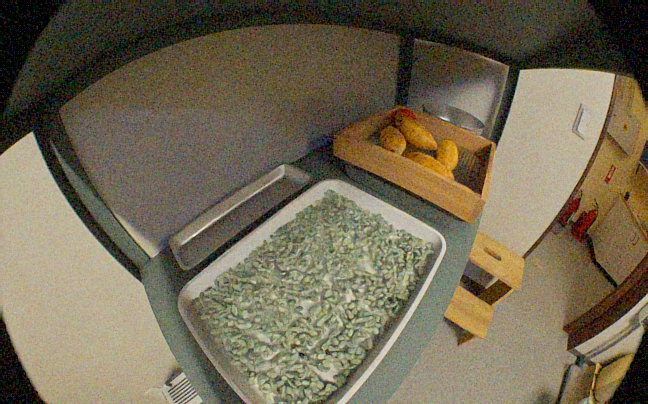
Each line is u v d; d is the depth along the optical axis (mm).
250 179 455
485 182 291
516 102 478
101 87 133
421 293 249
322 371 200
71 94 90
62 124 98
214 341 225
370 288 277
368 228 352
